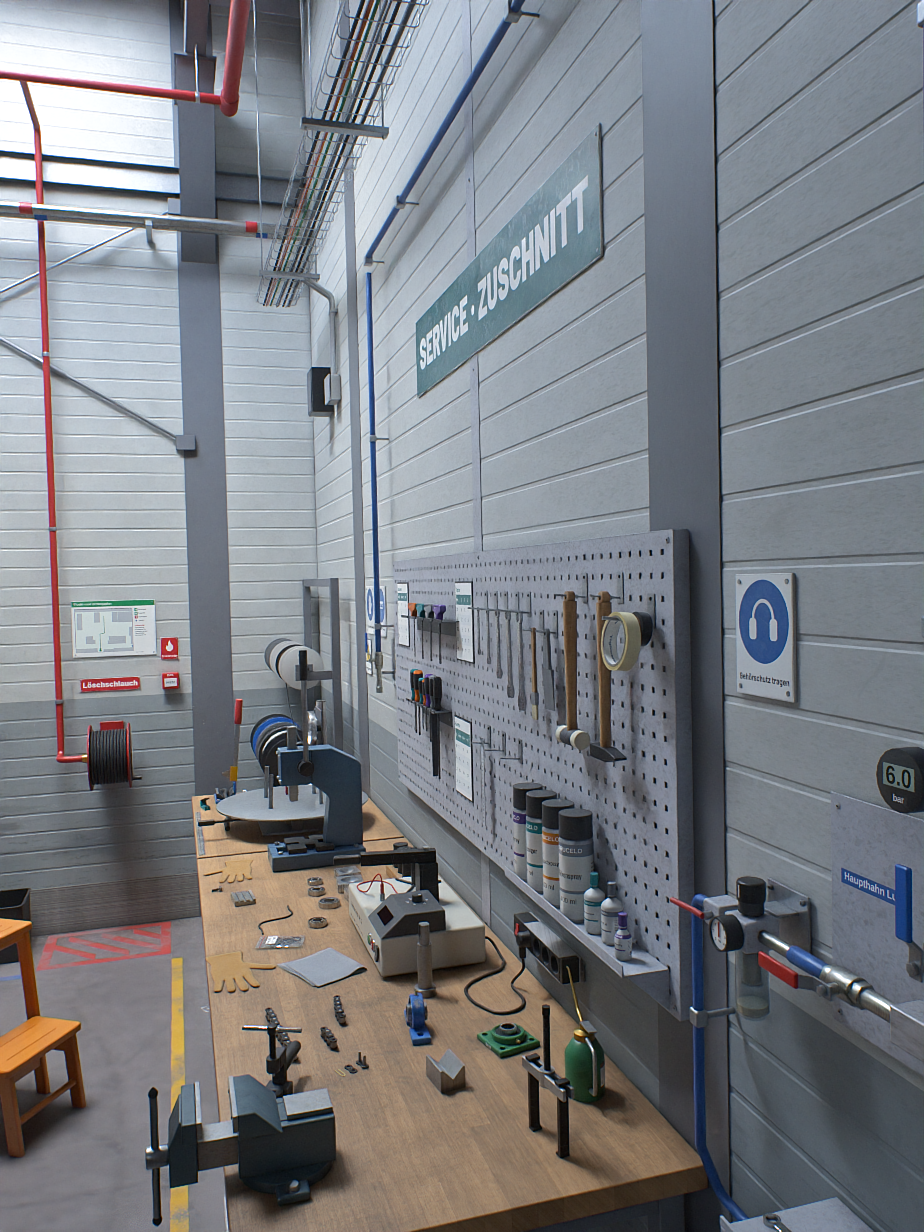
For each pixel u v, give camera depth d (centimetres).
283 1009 210.0
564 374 197.6
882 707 111.6
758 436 133.4
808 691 124.6
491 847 244.3
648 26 158.8
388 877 301.8
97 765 481.3
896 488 108.3
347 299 426.8
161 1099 341.7
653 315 160.3
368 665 406.3
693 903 140.7
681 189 150.4
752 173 132.7
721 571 143.3
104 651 511.4
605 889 179.0
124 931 509.3
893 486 108.8
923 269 103.5
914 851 106.7
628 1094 172.4
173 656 521.7
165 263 515.9
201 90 478.7
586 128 183.7
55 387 501.5
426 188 295.9
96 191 504.9
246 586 532.7
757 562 134.8
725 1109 146.7
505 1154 155.3
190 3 427.8
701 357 146.3
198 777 527.5
